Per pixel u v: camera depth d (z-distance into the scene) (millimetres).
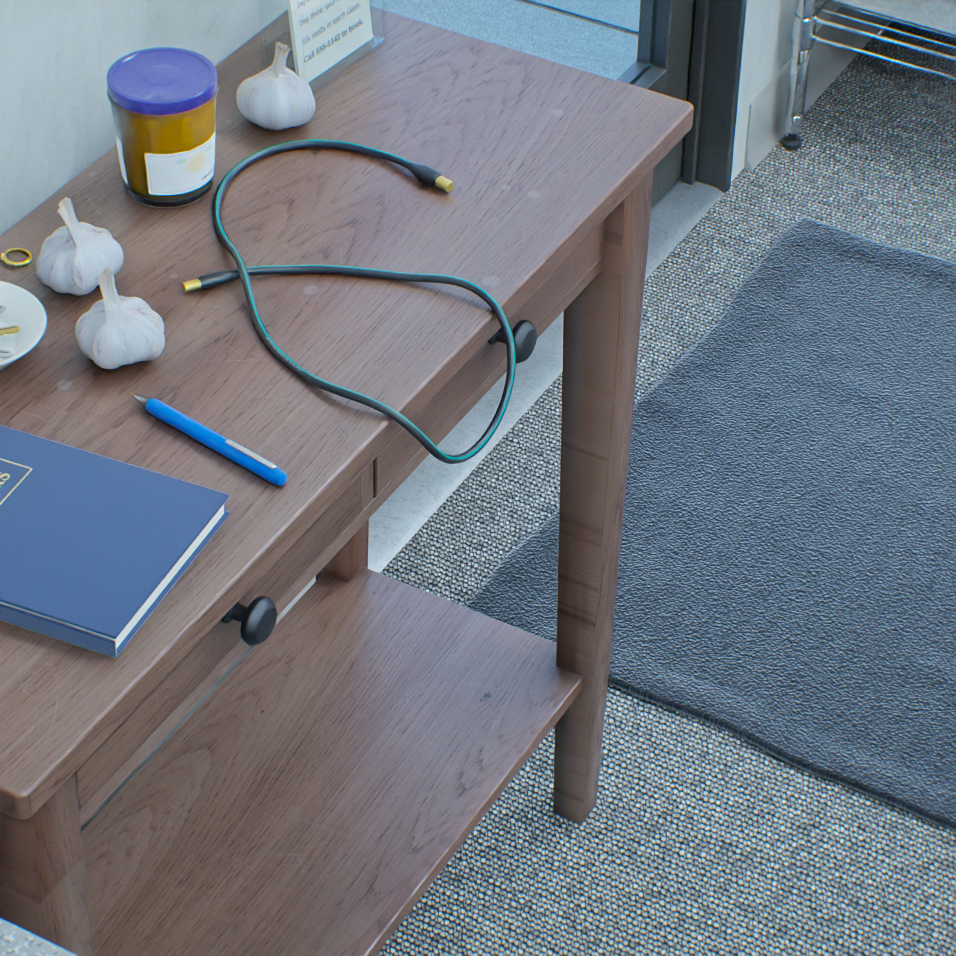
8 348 1879
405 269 1975
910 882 2578
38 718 1603
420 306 1938
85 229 1931
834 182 3543
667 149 2138
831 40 3712
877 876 2584
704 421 3126
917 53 3809
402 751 2427
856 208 3495
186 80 1992
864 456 3081
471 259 1986
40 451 1776
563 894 2561
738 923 2535
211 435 1801
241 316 1926
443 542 2962
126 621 1647
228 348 1895
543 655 2529
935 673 2796
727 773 2690
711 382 3186
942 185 3541
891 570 2925
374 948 2252
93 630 1641
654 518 2990
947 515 2999
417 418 1969
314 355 1890
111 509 1730
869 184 3540
